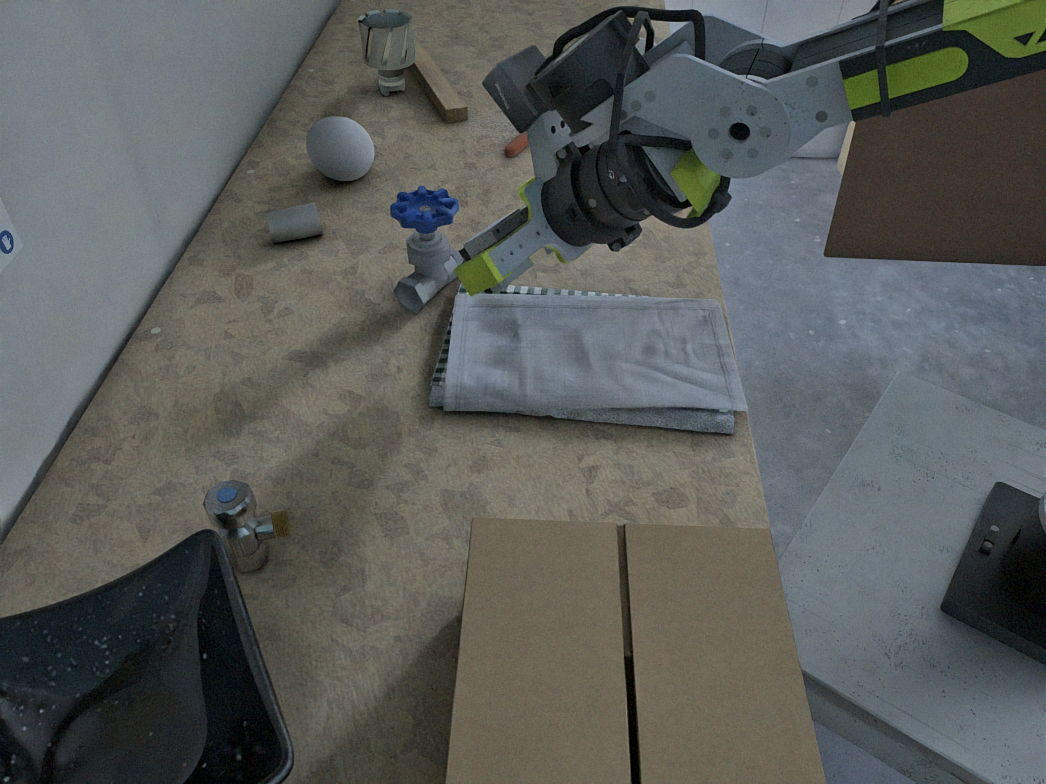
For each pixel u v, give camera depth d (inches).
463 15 48.86
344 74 42.50
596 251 31.03
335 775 17.01
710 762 14.37
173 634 18.02
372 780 16.95
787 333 77.55
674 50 19.60
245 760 15.62
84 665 17.58
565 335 26.66
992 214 83.28
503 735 14.68
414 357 26.53
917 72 15.89
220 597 17.69
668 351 26.16
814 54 17.55
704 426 24.08
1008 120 78.14
